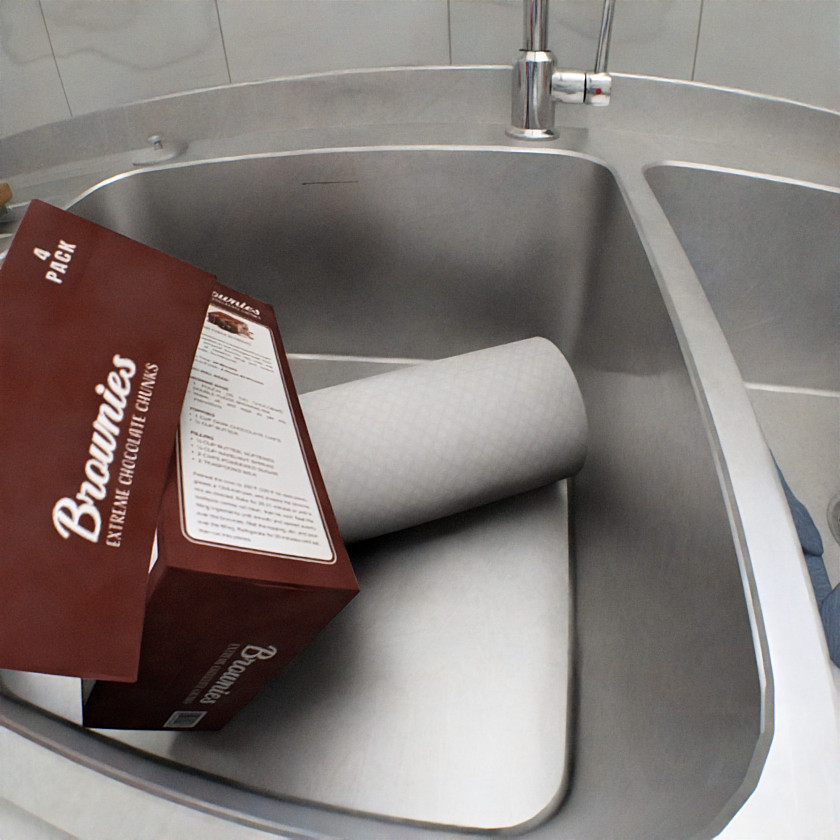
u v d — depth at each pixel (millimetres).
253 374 343
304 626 259
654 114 461
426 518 402
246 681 281
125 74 505
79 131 539
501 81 466
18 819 94
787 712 112
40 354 187
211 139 539
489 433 381
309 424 369
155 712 273
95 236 207
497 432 382
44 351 188
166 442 222
